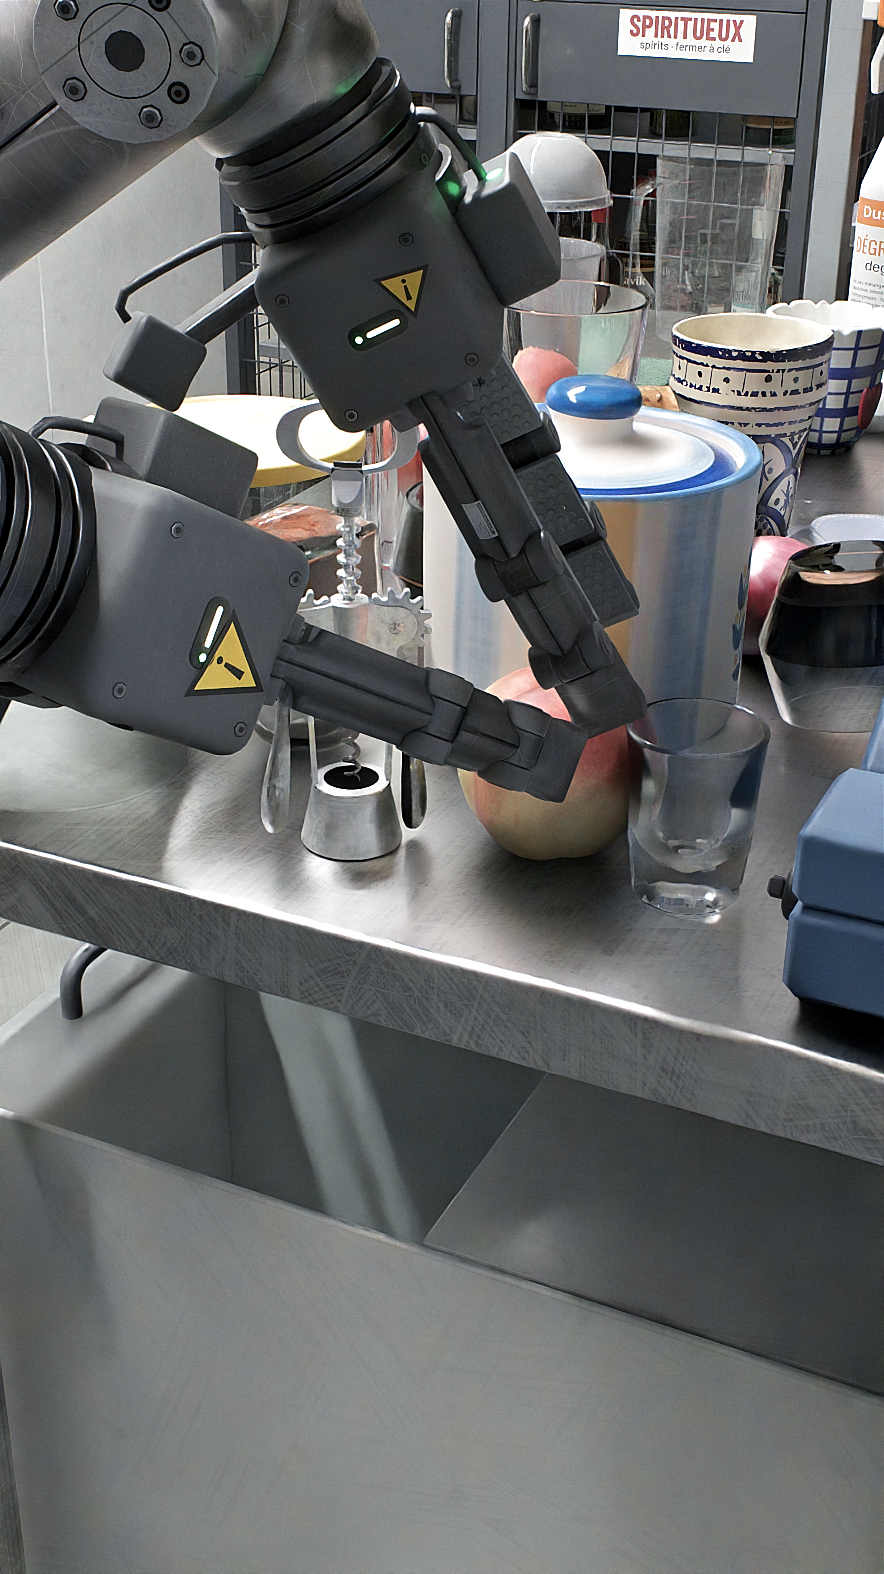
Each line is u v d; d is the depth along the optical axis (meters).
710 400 1.024
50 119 0.483
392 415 0.592
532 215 0.584
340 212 0.567
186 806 0.819
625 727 0.747
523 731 0.582
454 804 0.824
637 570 0.788
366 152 0.561
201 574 0.478
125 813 0.812
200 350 0.603
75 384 3.216
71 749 0.868
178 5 0.462
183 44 0.467
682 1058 0.680
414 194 0.558
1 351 3.021
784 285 2.751
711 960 0.711
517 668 0.814
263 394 3.750
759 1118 0.676
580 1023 0.694
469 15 2.792
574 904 0.747
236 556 0.484
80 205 0.507
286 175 0.561
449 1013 0.719
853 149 1.594
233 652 0.492
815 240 1.633
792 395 1.019
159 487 0.470
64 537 0.467
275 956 0.746
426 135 0.579
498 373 0.666
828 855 0.644
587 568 0.708
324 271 0.562
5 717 0.899
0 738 0.878
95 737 0.880
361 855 0.777
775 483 1.051
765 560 0.945
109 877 0.769
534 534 0.622
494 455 0.607
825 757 0.870
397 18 2.841
